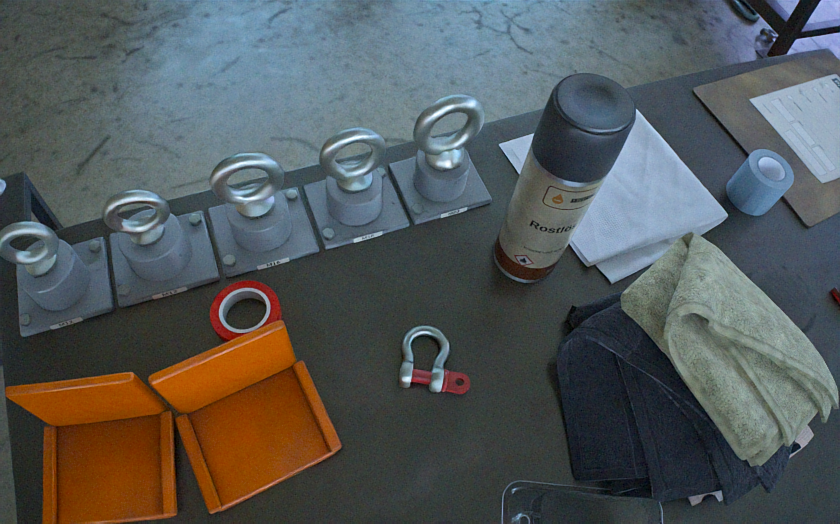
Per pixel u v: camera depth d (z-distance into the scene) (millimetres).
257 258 540
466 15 2021
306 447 457
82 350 487
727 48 2074
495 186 620
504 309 544
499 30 1995
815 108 735
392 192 594
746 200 619
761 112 716
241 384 465
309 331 515
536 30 2013
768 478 449
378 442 471
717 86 733
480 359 516
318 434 463
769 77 757
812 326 564
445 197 586
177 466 447
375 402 488
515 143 652
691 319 474
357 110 1745
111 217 460
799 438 486
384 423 479
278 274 542
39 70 1731
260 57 1825
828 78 776
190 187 1547
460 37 1958
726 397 445
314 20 1938
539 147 423
